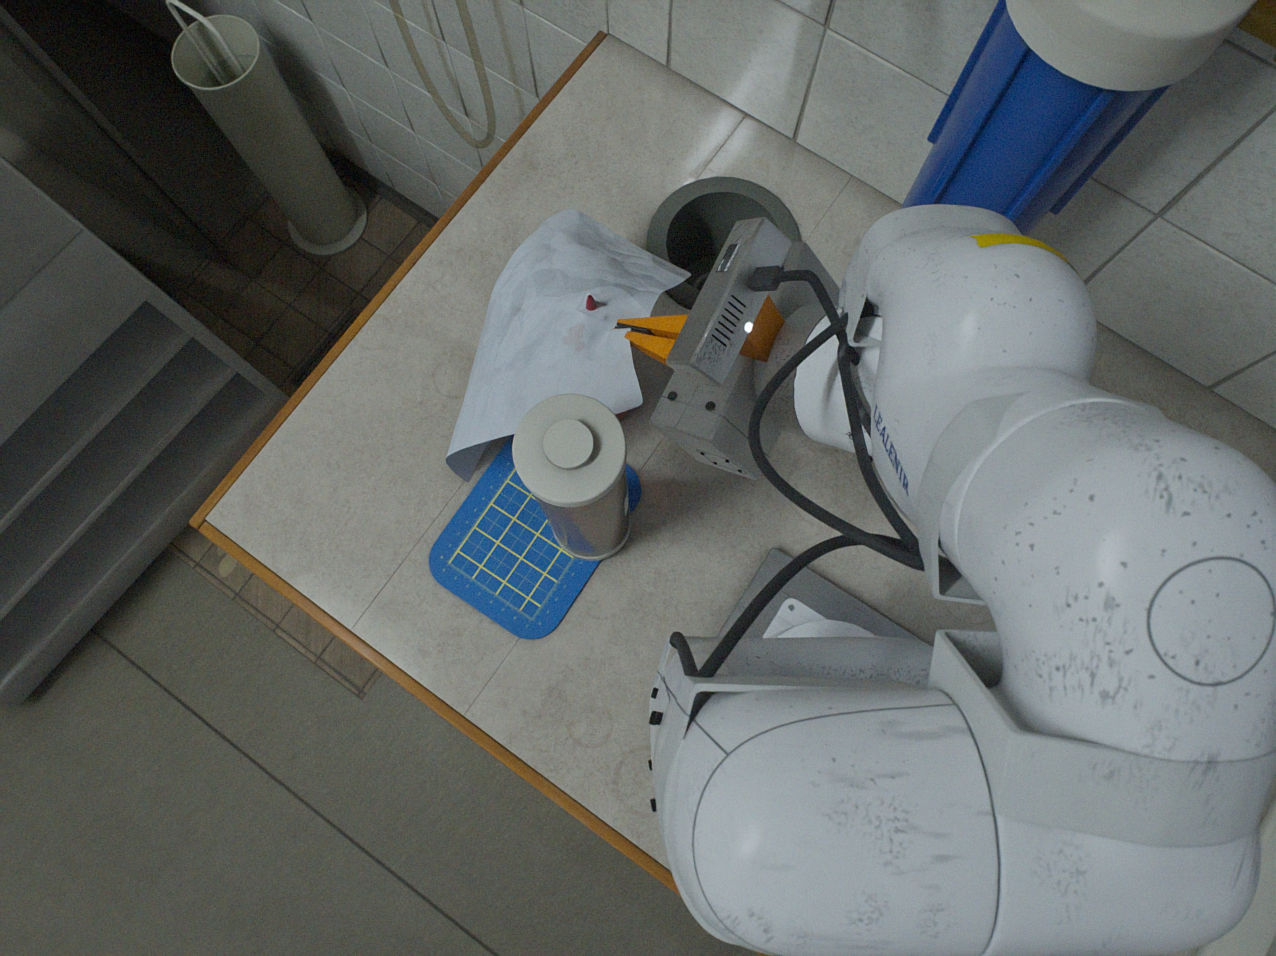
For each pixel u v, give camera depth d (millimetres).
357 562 747
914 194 646
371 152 1630
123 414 1379
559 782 701
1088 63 430
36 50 1187
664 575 742
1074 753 218
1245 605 203
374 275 1760
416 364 791
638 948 1449
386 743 1534
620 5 826
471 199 832
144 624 1589
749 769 241
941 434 288
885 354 346
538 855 1487
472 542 747
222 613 1593
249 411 1544
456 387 785
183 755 1532
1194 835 217
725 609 734
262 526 755
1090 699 218
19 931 1462
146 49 1899
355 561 747
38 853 1493
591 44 875
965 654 283
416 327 800
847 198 828
